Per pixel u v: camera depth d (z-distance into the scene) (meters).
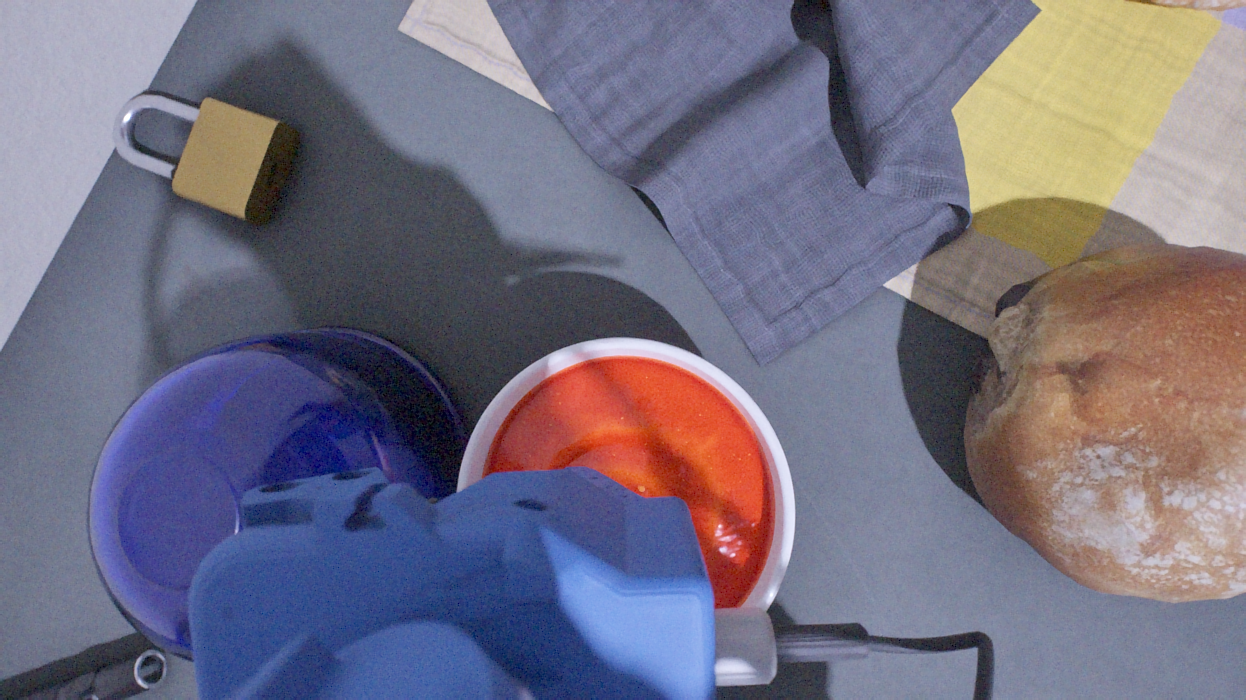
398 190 0.258
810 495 0.227
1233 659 0.205
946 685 0.217
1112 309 0.172
